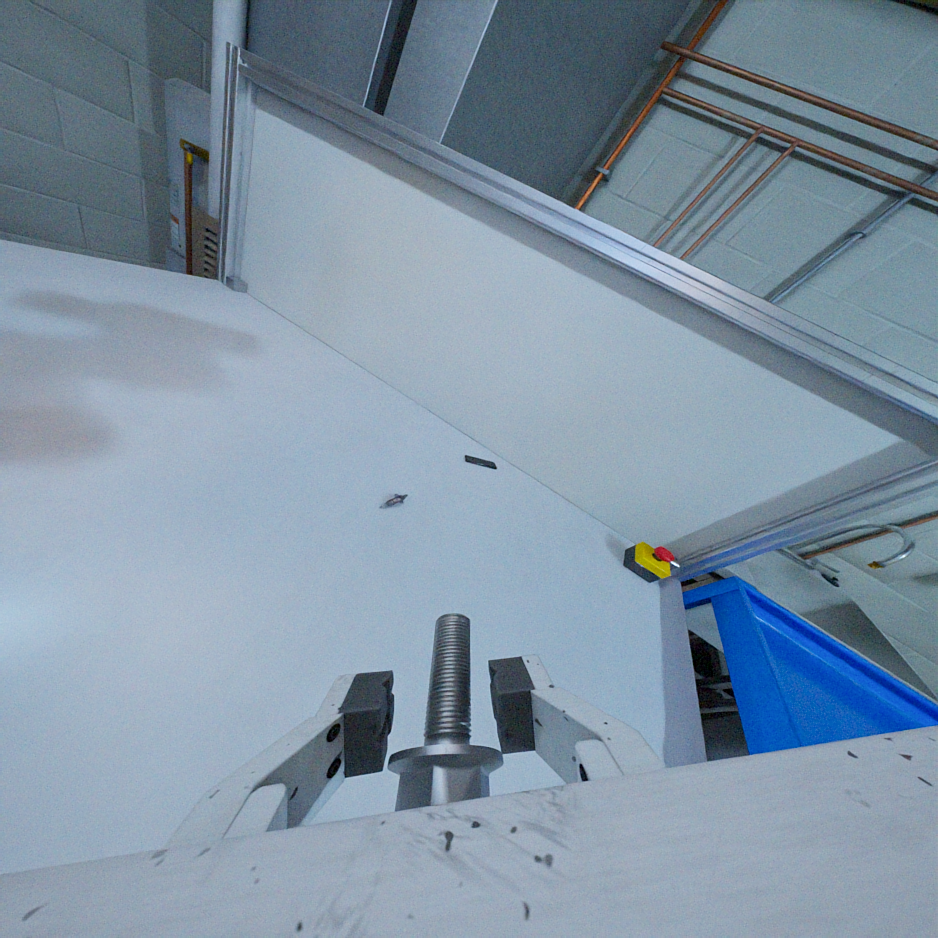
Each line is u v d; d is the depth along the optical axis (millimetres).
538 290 598
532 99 727
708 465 603
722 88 891
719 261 1045
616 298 550
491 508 608
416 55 616
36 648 228
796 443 530
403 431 695
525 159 855
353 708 72
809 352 447
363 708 72
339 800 232
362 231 699
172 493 361
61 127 1076
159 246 1483
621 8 698
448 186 587
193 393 505
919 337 932
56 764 195
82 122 1094
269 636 293
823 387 485
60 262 640
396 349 798
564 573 548
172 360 548
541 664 86
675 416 591
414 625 361
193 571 309
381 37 629
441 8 571
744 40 842
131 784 200
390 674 84
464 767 66
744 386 527
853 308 963
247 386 581
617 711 385
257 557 345
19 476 309
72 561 275
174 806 201
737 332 501
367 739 71
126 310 607
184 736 225
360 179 651
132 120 1159
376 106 712
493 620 411
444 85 617
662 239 1047
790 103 852
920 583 1187
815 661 602
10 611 236
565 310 593
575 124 877
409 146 560
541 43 642
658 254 472
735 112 899
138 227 1387
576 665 411
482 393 746
